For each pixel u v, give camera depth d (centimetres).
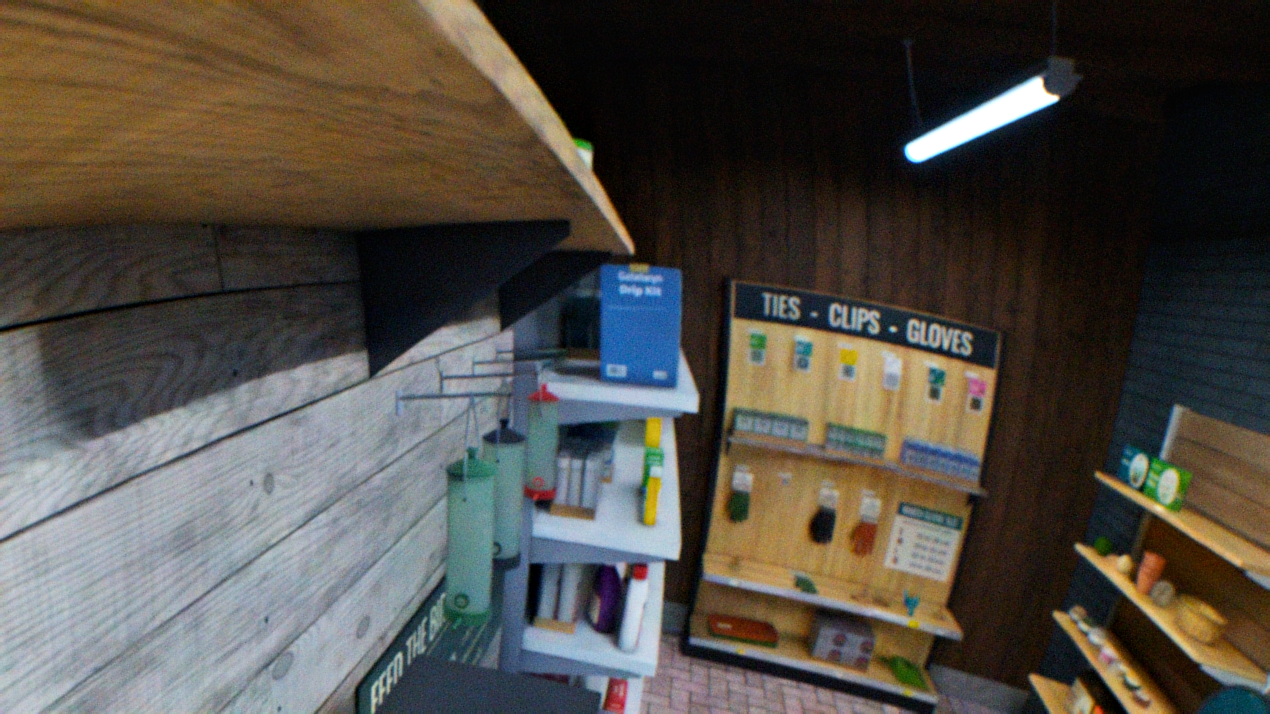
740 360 241.4
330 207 42.7
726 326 236.0
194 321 47.9
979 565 193.5
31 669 43.9
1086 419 118.4
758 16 113.2
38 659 44.2
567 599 175.3
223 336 51.1
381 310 68.5
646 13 140.8
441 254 60.8
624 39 180.2
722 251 220.9
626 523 155.8
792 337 217.2
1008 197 102.4
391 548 90.9
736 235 211.7
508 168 27.4
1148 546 93.6
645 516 152.6
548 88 162.8
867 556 238.3
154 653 53.9
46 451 40.4
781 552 272.2
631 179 229.4
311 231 57.8
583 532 155.5
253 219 46.3
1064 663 158.4
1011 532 172.9
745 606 299.3
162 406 47.6
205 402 51.3
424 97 16.0
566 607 176.6
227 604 60.6
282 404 60.3
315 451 67.2
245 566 61.9
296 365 60.8
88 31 10.1
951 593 208.0
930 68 93.2
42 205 28.3
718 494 282.7
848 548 244.4
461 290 61.8
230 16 10.0
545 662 180.5
